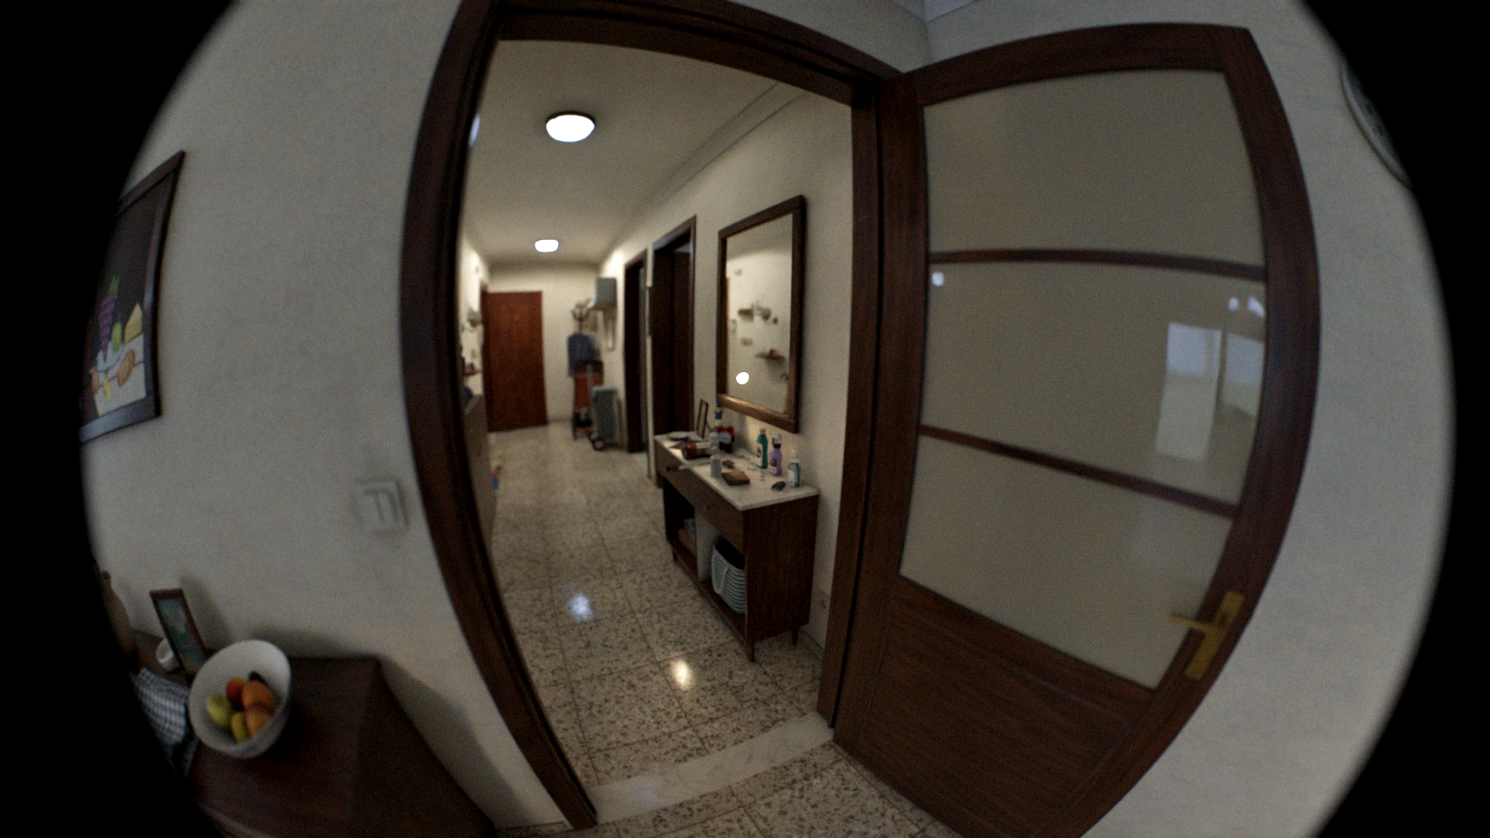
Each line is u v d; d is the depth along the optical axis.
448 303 0.536
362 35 0.250
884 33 0.777
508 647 0.663
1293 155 0.160
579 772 1.024
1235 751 0.293
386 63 0.313
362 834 0.173
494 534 2.611
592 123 1.632
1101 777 0.495
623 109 1.574
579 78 1.235
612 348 4.991
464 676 0.609
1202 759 0.365
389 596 0.518
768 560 1.571
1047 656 0.654
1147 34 0.285
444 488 0.549
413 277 0.463
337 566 0.456
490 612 0.627
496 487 3.429
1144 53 0.313
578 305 5.698
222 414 0.285
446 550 0.562
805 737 1.277
